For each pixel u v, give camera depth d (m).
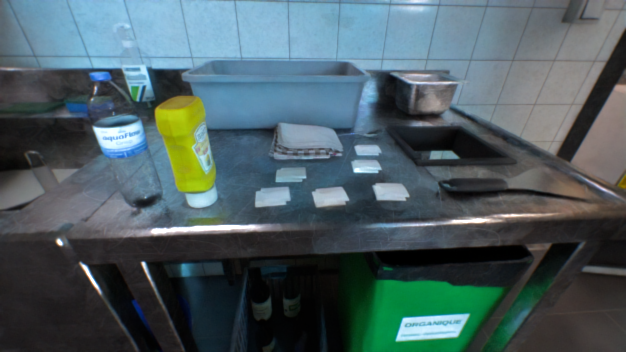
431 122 0.709
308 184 0.429
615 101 1.158
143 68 0.701
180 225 0.322
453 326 0.626
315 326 1.079
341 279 0.972
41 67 0.784
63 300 0.402
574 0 0.784
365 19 0.783
